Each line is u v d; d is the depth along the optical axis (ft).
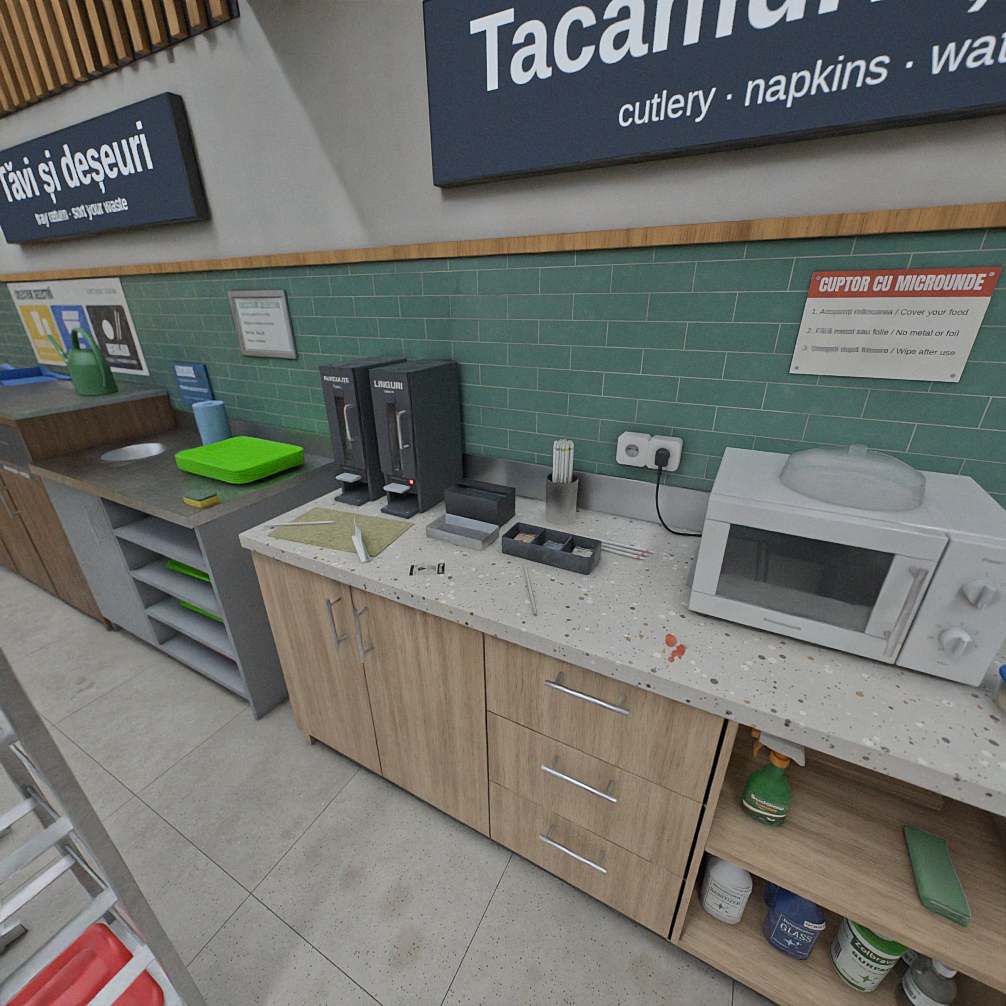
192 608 6.386
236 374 6.747
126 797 5.121
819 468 3.294
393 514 4.714
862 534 2.537
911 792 3.329
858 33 2.686
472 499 4.415
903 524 2.518
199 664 6.394
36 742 2.022
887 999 3.300
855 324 3.268
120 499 5.366
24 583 9.014
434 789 4.536
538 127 3.632
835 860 2.997
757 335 3.577
